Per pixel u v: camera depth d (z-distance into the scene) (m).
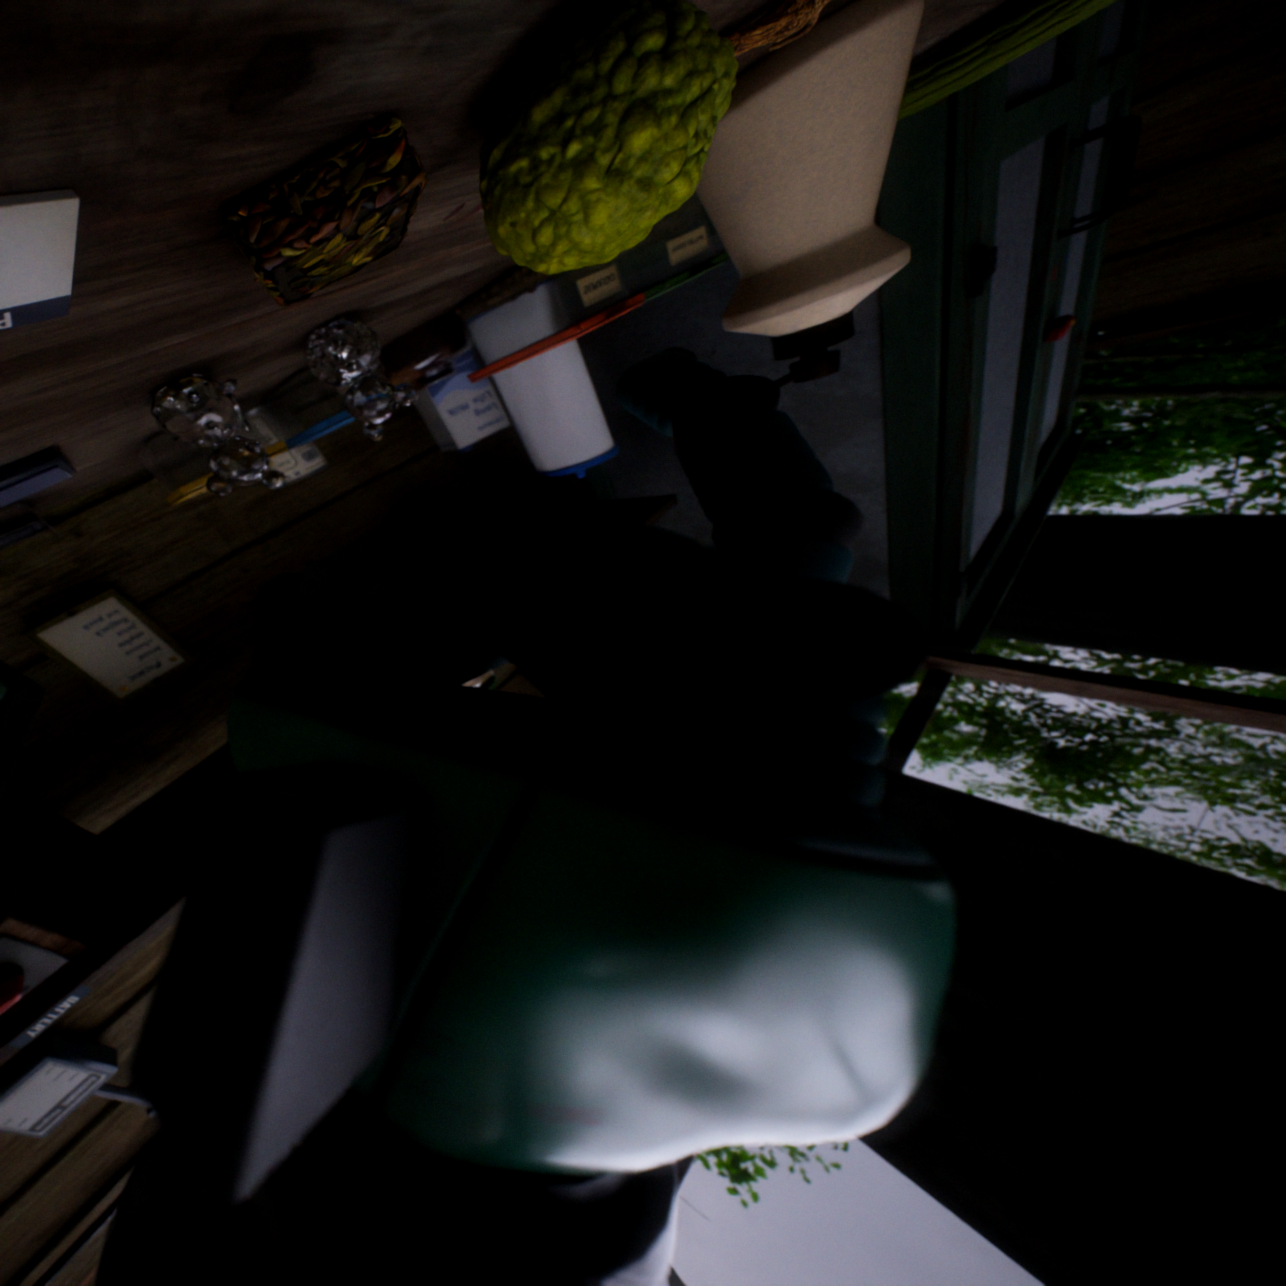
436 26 0.084
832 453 0.661
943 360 0.528
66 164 0.075
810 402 0.634
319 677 0.074
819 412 0.636
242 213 0.106
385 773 0.052
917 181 0.446
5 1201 0.646
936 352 0.519
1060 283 0.680
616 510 0.807
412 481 0.785
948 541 0.644
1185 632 1.036
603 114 0.097
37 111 0.064
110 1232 0.057
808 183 0.193
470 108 0.115
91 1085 0.623
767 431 0.080
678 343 0.685
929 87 0.308
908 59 0.170
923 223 0.461
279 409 0.493
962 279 0.473
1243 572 1.105
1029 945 0.689
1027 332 0.678
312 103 0.088
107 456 0.358
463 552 0.064
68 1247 0.696
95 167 0.079
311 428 0.401
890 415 0.584
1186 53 0.766
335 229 0.111
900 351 0.537
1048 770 6.686
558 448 0.628
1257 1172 0.538
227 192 0.102
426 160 0.131
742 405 0.084
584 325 0.371
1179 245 0.885
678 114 0.096
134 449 0.382
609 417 0.844
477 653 0.097
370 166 0.104
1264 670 0.932
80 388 0.181
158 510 0.593
